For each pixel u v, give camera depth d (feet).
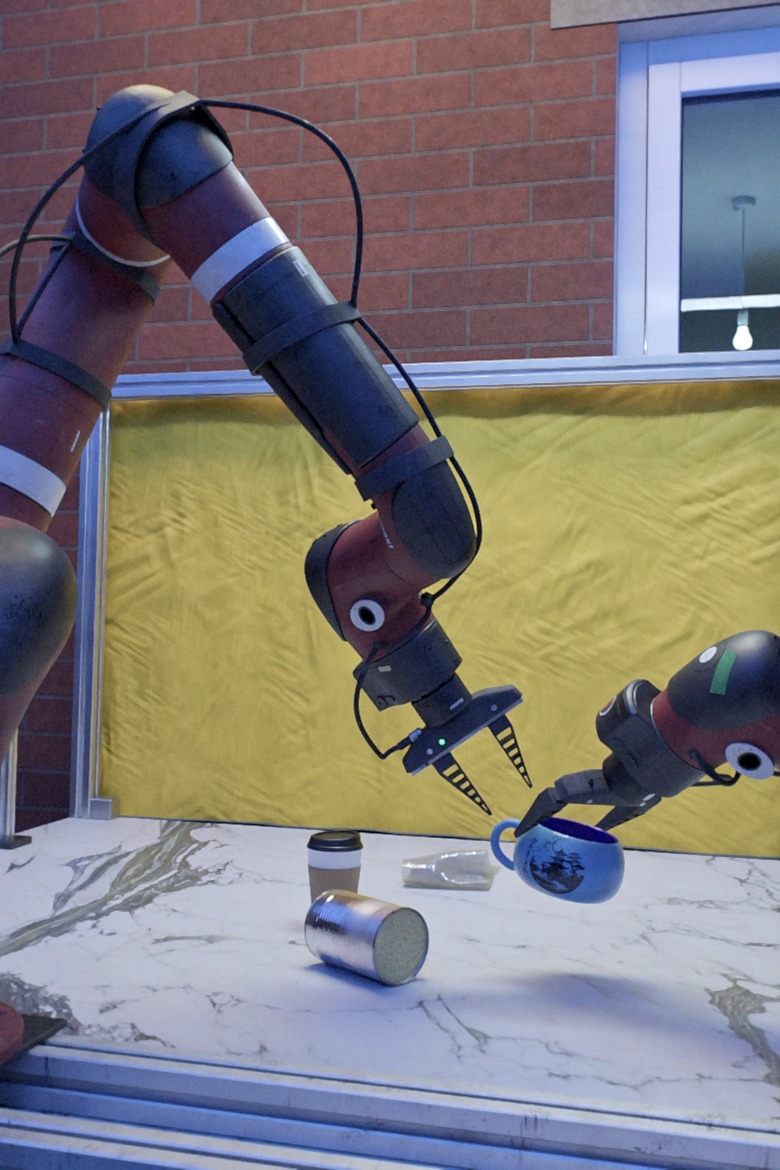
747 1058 3.117
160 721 6.786
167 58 7.633
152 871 5.328
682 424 6.172
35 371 3.385
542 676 6.262
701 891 5.143
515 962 3.978
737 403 6.090
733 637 3.294
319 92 7.344
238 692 6.726
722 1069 3.034
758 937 4.375
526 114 6.991
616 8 6.870
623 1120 2.389
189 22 7.604
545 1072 2.988
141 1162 2.169
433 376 6.354
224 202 3.081
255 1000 3.517
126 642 6.883
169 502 6.852
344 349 3.158
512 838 6.245
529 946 4.185
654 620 6.174
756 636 3.244
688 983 3.778
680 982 3.787
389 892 4.999
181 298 7.525
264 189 7.410
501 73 7.043
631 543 6.223
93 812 6.711
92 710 6.740
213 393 6.644
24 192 7.865
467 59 7.103
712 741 3.285
